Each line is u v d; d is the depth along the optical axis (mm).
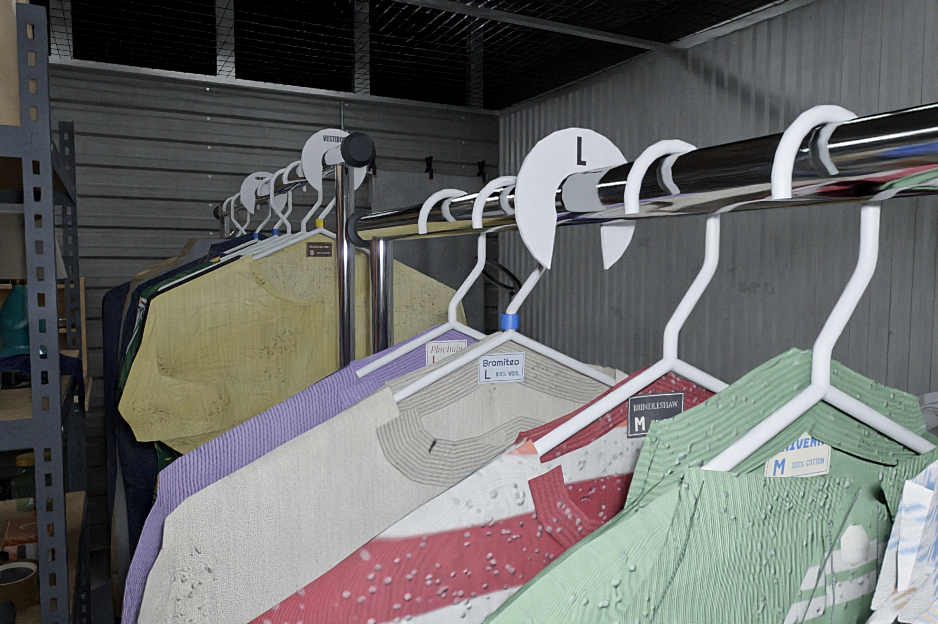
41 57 989
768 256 2697
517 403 523
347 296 897
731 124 2821
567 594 218
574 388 543
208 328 937
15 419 1005
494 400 514
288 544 417
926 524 174
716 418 262
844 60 2383
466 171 4395
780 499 243
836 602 265
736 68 2791
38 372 1012
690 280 3046
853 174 250
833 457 305
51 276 1012
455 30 5244
